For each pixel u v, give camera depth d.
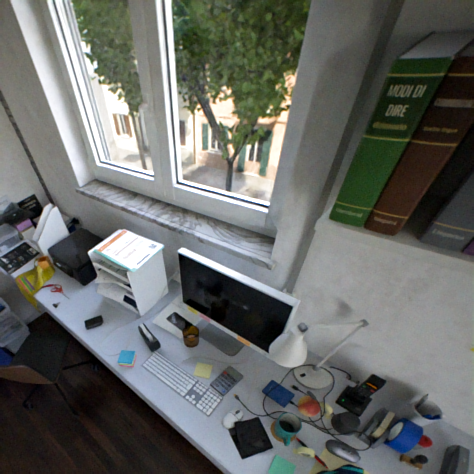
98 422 1.949
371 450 0.922
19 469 1.835
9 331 2.202
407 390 0.963
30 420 2.045
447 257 0.478
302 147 0.699
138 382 1.224
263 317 0.969
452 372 0.808
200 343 1.299
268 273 1.059
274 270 1.028
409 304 0.767
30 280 1.805
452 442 0.899
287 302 0.842
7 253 1.970
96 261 1.409
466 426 0.893
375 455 0.911
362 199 0.523
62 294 1.685
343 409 1.016
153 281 1.386
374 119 0.441
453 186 0.556
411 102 0.401
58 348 1.824
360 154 0.482
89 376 2.201
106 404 2.026
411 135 0.426
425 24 0.457
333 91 0.589
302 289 0.994
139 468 1.719
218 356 1.240
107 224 1.737
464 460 0.818
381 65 0.519
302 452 0.913
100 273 1.408
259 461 0.956
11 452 1.916
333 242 0.803
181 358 1.265
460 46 0.383
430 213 0.550
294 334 0.769
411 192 0.466
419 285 0.718
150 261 1.286
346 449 0.915
